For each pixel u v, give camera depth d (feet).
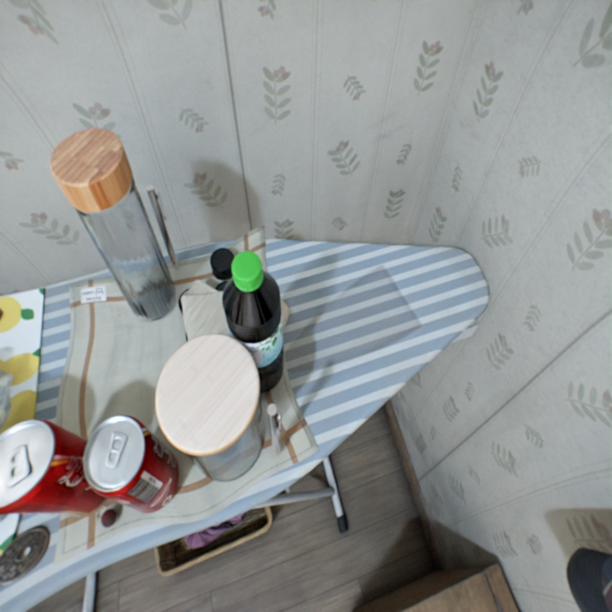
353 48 1.819
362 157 2.346
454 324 1.880
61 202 1.898
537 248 1.824
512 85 1.772
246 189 2.234
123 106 1.664
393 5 1.725
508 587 2.669
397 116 2.204
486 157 2.055
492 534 2.740
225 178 2.131
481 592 2.557
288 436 1.612
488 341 2.367
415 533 4.040
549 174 1.668
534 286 1.893
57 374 1.693
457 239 2.484
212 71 1.686
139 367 1.722
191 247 2.028
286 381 1.717
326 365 1.761
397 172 2.542
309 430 1.626
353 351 1.797
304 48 1.745
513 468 2.347
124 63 1.544
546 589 2.281
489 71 1.897
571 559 1.670
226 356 1.279
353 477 4.266
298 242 2.067
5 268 2.086
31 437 1.197
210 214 2.283
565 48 1.513
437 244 2.740
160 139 1.838
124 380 1.693
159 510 1.470
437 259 2.049
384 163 2.443
